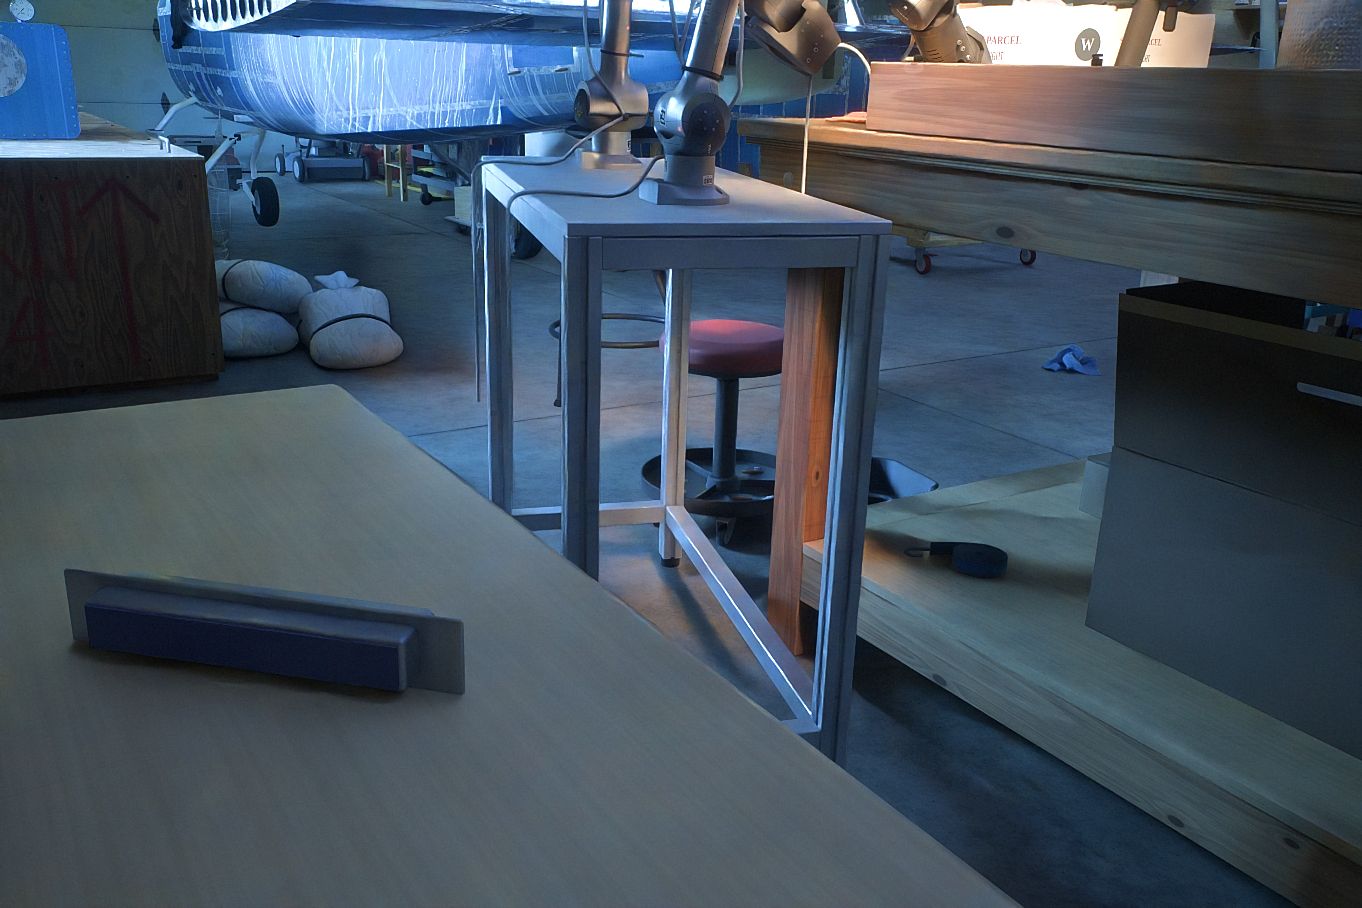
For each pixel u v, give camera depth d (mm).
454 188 7003
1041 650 1681
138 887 137
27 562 221
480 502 258
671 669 189
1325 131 1129
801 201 1580
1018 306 5336
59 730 168
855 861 145
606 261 1335
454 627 176
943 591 1860
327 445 292
